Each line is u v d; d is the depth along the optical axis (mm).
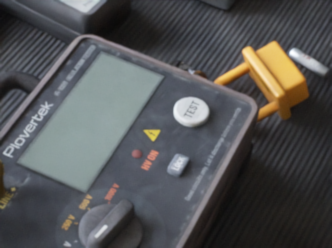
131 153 615
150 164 610
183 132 632
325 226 670
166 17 808
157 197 592
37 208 577
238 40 797
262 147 716
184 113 638
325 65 787
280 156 712
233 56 783
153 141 624
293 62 785
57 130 621
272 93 710
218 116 645
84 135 620
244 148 654
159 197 592
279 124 735
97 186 593
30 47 766
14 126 621
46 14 758
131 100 646
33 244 558
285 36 807
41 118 628
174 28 800
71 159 605
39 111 632
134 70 667
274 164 706
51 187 589
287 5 836
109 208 576
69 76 657
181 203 590
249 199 680
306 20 825
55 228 568
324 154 718
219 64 775
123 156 612
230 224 663
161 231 574
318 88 767
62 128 622
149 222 578
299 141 725
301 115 744
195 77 667
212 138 631
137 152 614
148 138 625
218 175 607
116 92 650
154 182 600
